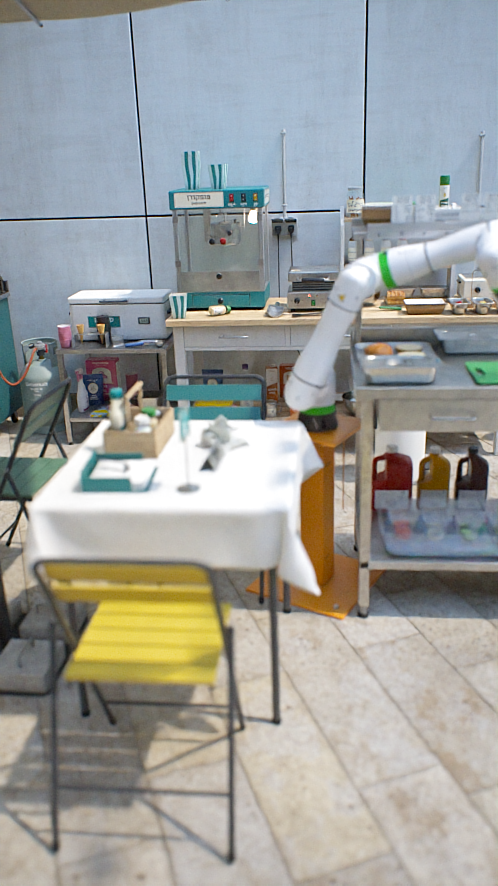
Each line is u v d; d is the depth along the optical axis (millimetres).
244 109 4379
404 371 2464
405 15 4135
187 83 4360
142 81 4379
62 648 2594
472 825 1934
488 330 2916
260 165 4478
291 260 4597
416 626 2752
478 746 2189
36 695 2454
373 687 2446
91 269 4794
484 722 2280
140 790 1861
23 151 4580
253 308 4368
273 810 2000
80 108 4463
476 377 2498
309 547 2980
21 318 4952
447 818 1957
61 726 2326
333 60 4246
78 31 4319
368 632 2727
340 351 4826
